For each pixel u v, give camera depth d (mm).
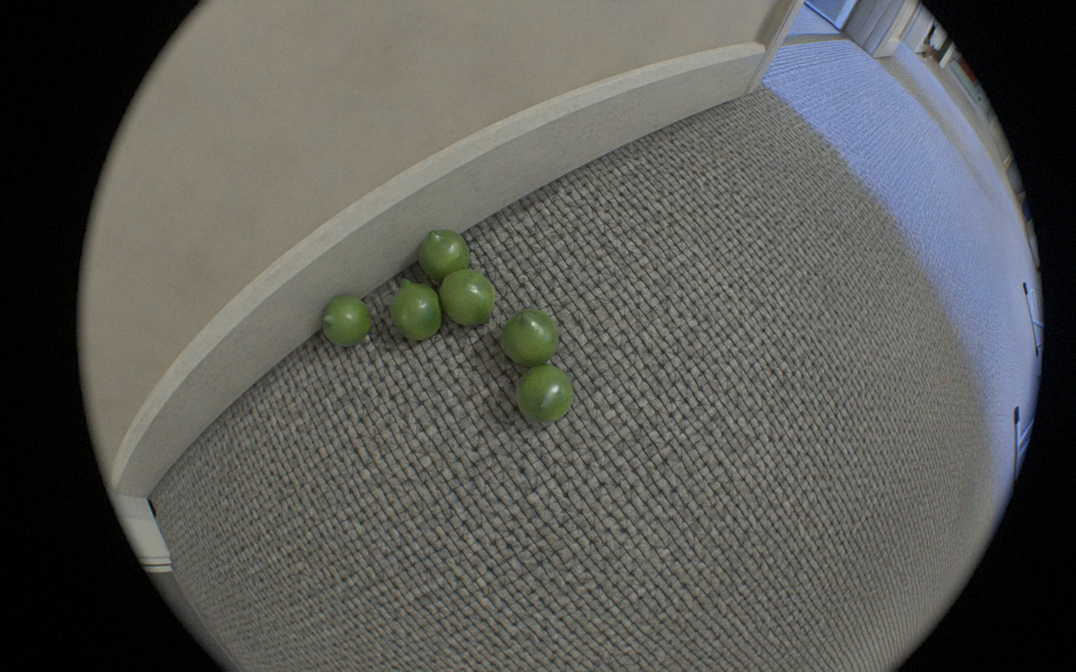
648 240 437
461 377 380
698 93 456
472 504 346
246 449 333
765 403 394
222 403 329
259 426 343
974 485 368
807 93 573
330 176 252
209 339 256
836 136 543
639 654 306
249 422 343
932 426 399
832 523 356
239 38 104
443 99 264
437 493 347
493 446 364
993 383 438
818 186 494
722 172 478
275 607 277
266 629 260
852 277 453
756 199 471
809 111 553
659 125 481
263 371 355
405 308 343
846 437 388
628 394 387
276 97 162
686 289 424
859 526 354
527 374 343
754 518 357
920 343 437
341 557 314
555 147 392
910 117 655
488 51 245
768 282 436
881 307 445
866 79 662
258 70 135
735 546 347
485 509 346
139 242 135
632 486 362
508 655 299
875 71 703
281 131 186
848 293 444
